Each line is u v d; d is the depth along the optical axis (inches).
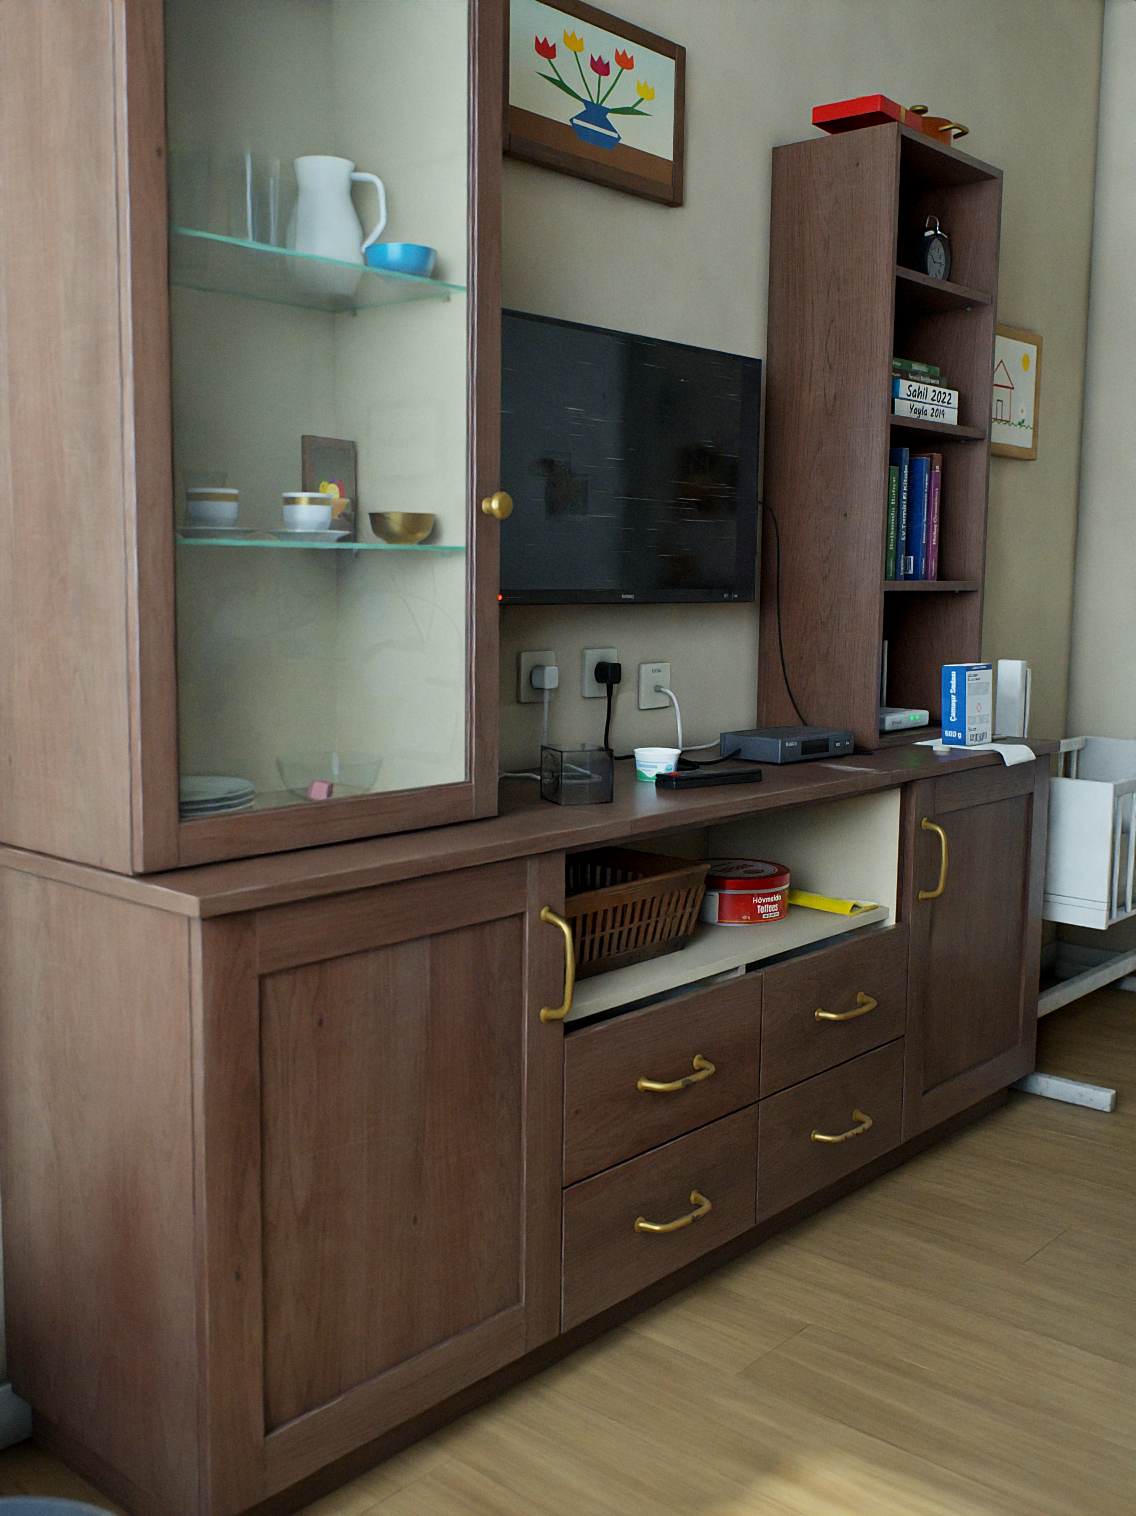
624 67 95.83
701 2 102.36
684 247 103.33
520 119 89.31
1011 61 136.50
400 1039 67.37
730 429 102.51
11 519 65.16
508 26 87.69
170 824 61.49
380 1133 66.95
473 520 73.10
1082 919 120.94
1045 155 143.30
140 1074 61.90
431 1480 69.79
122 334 58.53
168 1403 62.53
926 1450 72.68
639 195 98.70
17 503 64.72
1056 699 156.29
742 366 102.88
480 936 70.69
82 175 59.34
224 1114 60.00
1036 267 143.98
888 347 105.09
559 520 90.36
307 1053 63.36
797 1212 97.77
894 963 100.73
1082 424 155.08
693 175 103.38
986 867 110.68
